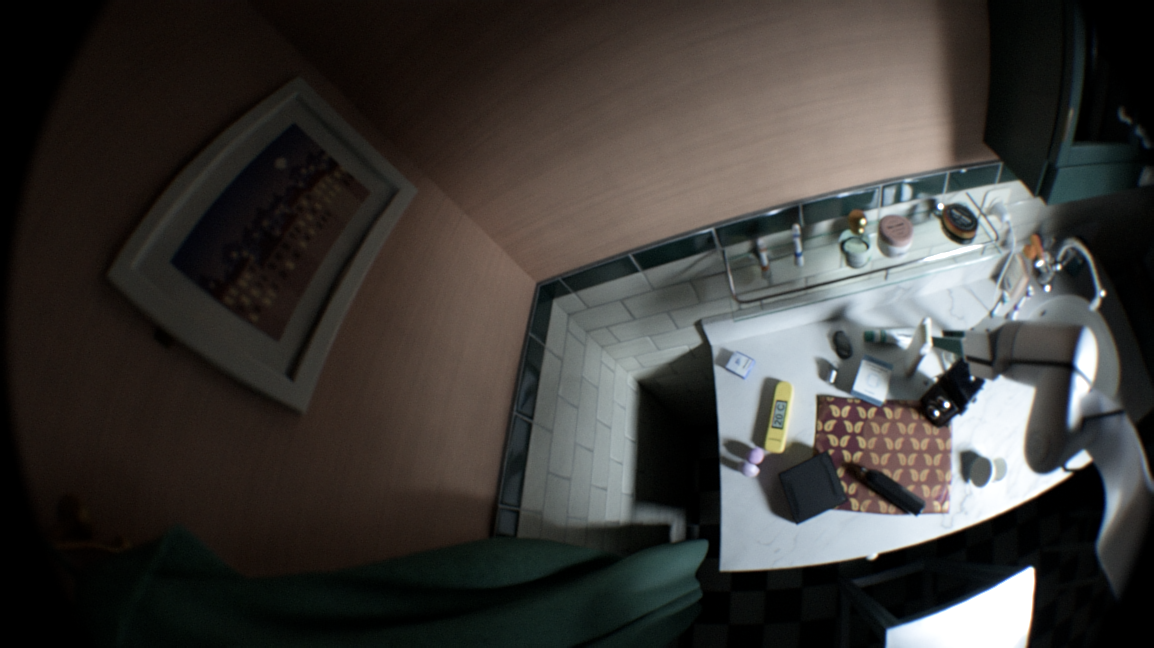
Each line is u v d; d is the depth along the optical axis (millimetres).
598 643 330
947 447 369
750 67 294
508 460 497
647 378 1006
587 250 598
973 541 554
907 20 159
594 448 732
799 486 496
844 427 520
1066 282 224
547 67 327
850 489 459
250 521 175
